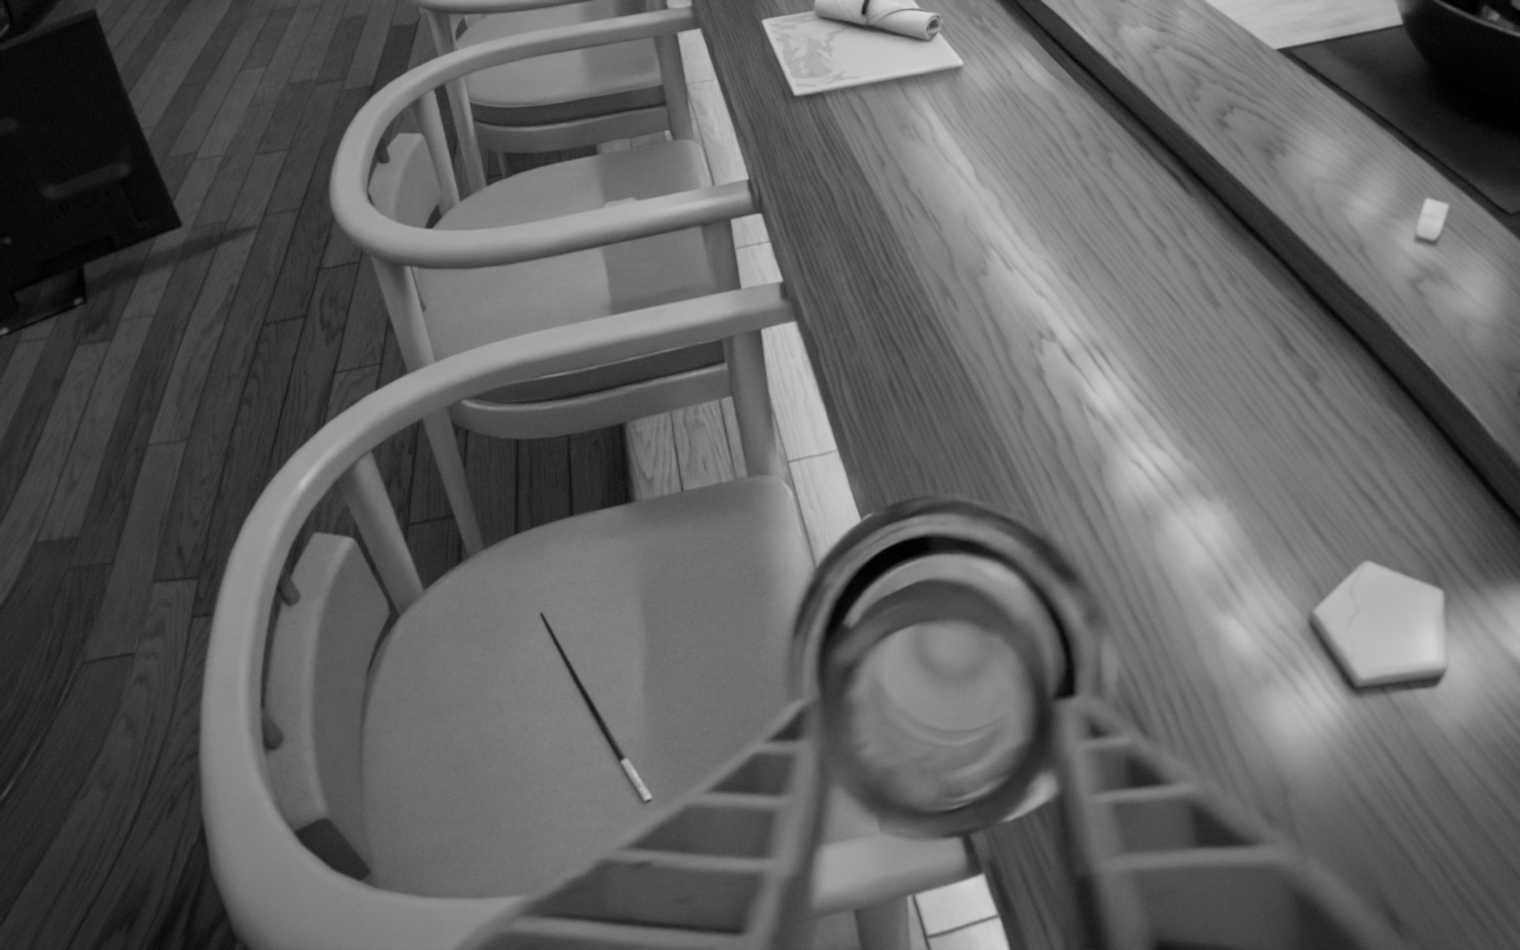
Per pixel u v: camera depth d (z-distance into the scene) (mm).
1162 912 91
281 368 1978
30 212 2097
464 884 754
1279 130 992
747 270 2119
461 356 1001
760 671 927
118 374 1979
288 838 597
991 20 1350
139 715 1322
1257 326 829
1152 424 753
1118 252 923
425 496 1685
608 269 1451
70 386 1947
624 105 1955
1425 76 1187
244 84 3075
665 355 1324
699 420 1781
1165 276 891
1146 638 607
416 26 3340
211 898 1131
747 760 123
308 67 3140
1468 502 650
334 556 883
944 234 965
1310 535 654
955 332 851
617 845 101
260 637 754
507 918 87
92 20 2072
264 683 1376
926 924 1056
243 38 3374
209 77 3138
